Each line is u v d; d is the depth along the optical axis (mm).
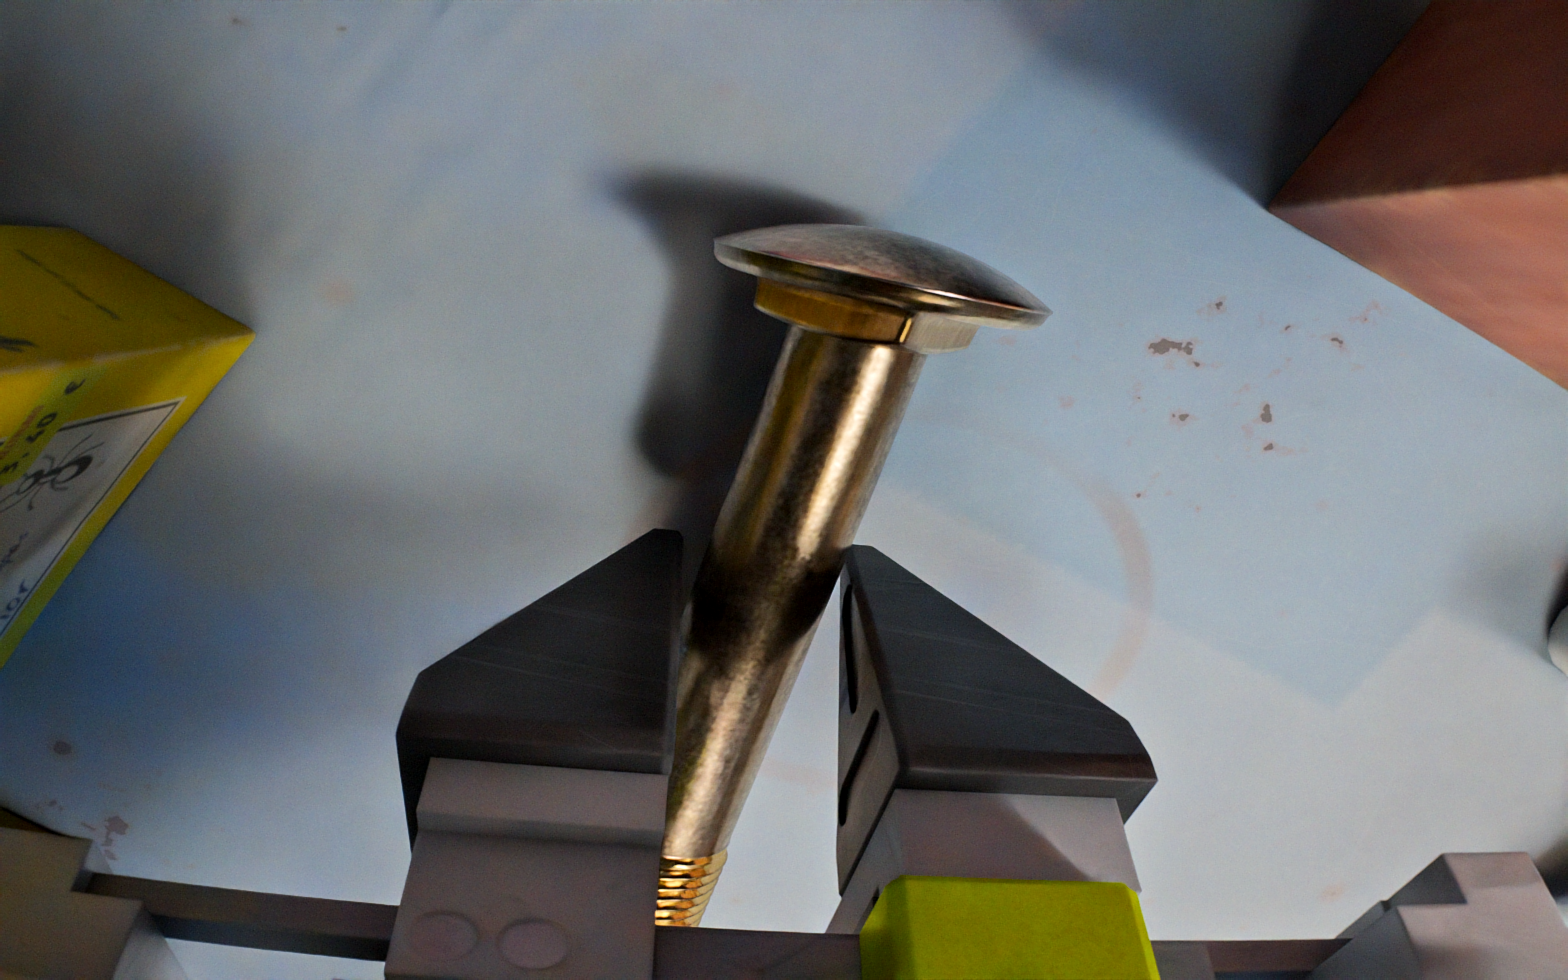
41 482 142
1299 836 203
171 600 185
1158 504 186
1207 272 176
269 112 166
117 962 109
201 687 190
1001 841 121
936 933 104
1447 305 172
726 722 168
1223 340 179
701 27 165
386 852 198
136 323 147
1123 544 187
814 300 149
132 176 168
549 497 183
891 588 165
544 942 108
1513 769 201
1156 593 190
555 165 170
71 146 166
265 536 183
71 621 186
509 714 123
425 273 173
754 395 180
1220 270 176
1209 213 174
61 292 141
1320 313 178
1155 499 185
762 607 162
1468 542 189
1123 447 183
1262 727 197
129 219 170
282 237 171
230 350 168
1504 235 130
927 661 145
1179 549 188
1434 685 196
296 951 123
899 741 127
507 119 168
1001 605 189
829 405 153
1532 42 127
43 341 123
